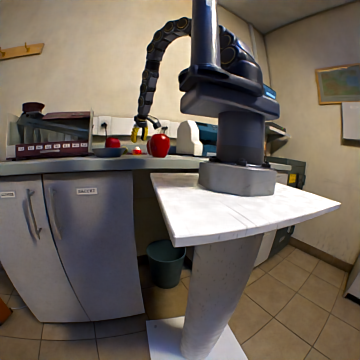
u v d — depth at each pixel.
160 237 1.224
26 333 0.296
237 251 0.262
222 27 0.238
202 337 0.340
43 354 0.245
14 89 0.512
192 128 0.793
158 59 0.452
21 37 0.394
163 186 0.281
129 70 0.859
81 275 0.461
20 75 0.504
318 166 1.145
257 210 0.175
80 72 0.716
